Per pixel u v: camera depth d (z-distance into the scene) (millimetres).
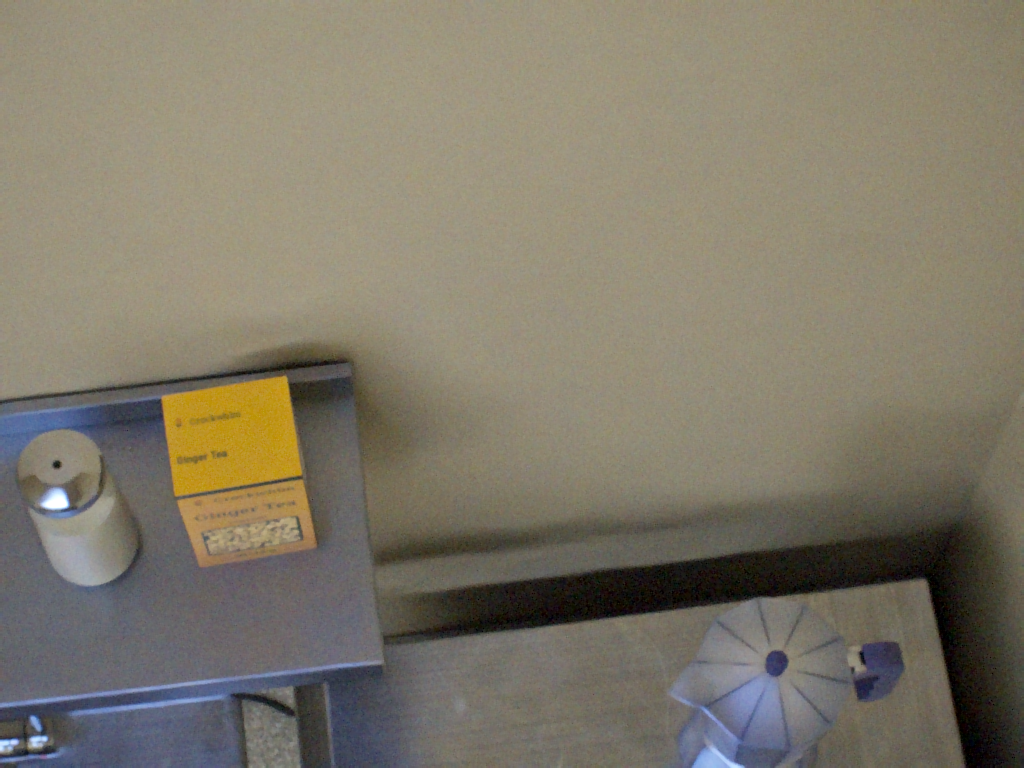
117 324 1465
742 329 1591
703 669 1566
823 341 1626
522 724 1744
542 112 1298
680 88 1293
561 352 1587
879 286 1556
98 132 1257
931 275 1551
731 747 1584
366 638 1499
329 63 1225
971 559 1979
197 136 1274
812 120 1344
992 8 1256
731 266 1502
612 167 1365
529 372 1610
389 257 1431
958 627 2054
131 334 1481
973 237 1507
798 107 1328
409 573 1943
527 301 1510
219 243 1387
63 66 1194
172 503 1537
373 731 1742
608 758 1733
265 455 1415
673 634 1772
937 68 1307
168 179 1312
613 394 1662
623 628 1774
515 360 1590
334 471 1546
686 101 1307
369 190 1353
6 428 1546
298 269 1430
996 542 1887
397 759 1733
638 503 1864
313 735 1741
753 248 1482
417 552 1900
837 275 1533
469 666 1762
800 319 1588
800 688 1554
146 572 1517
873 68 1299
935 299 1586
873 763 1730
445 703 1751
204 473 1410
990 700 1965
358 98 1260
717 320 1573
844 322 1601
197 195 1332
